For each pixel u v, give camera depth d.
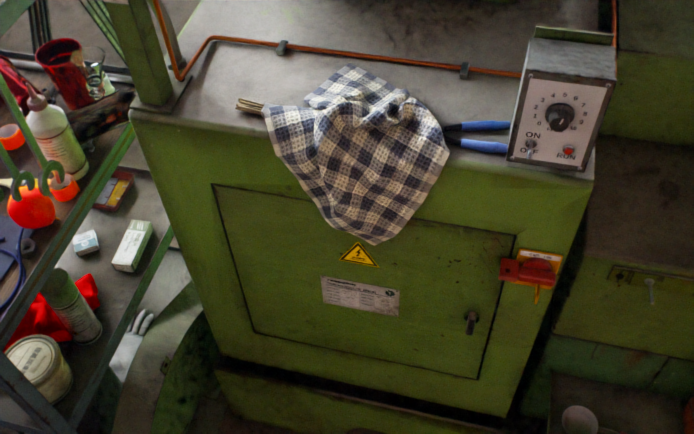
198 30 1.141
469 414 1.553
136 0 0.888
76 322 1.373
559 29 0.792
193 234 1.233
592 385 1.335
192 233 1.232
